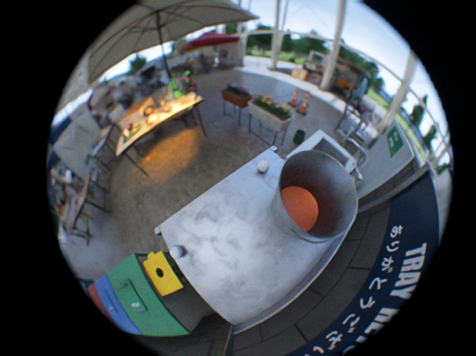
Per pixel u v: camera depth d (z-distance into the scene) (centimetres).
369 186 29.5
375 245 26.8
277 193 23.8
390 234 8.7
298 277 23.8
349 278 25.6
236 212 35.0
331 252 24.6
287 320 24.2
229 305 18.9
